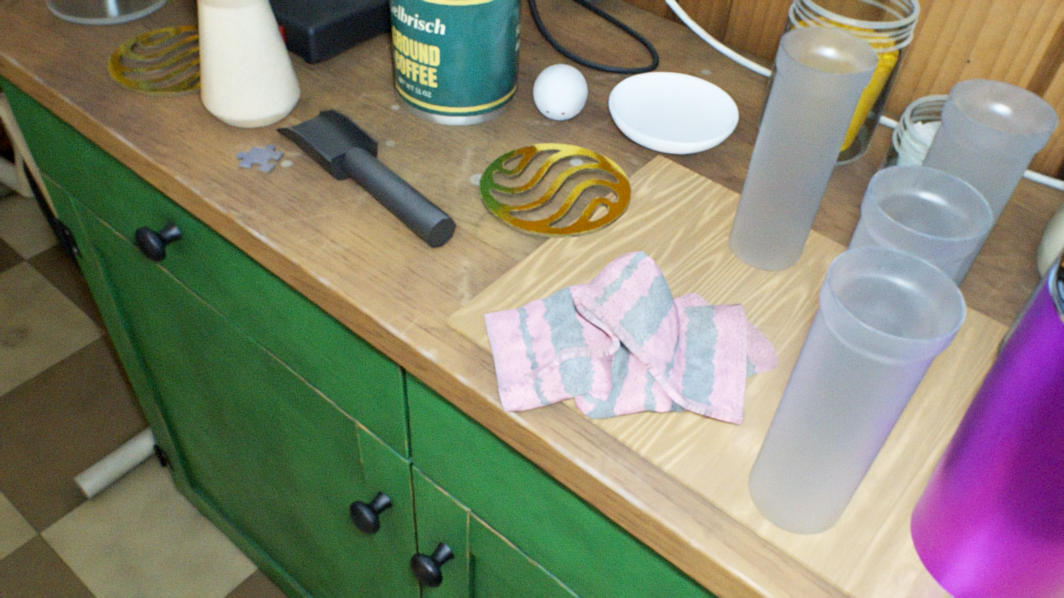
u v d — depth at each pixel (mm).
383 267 554
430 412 588
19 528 1356
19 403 1526
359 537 872
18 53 711
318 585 1094
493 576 694
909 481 455
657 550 451
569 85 655
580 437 467
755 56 777
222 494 1173
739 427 474
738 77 749
